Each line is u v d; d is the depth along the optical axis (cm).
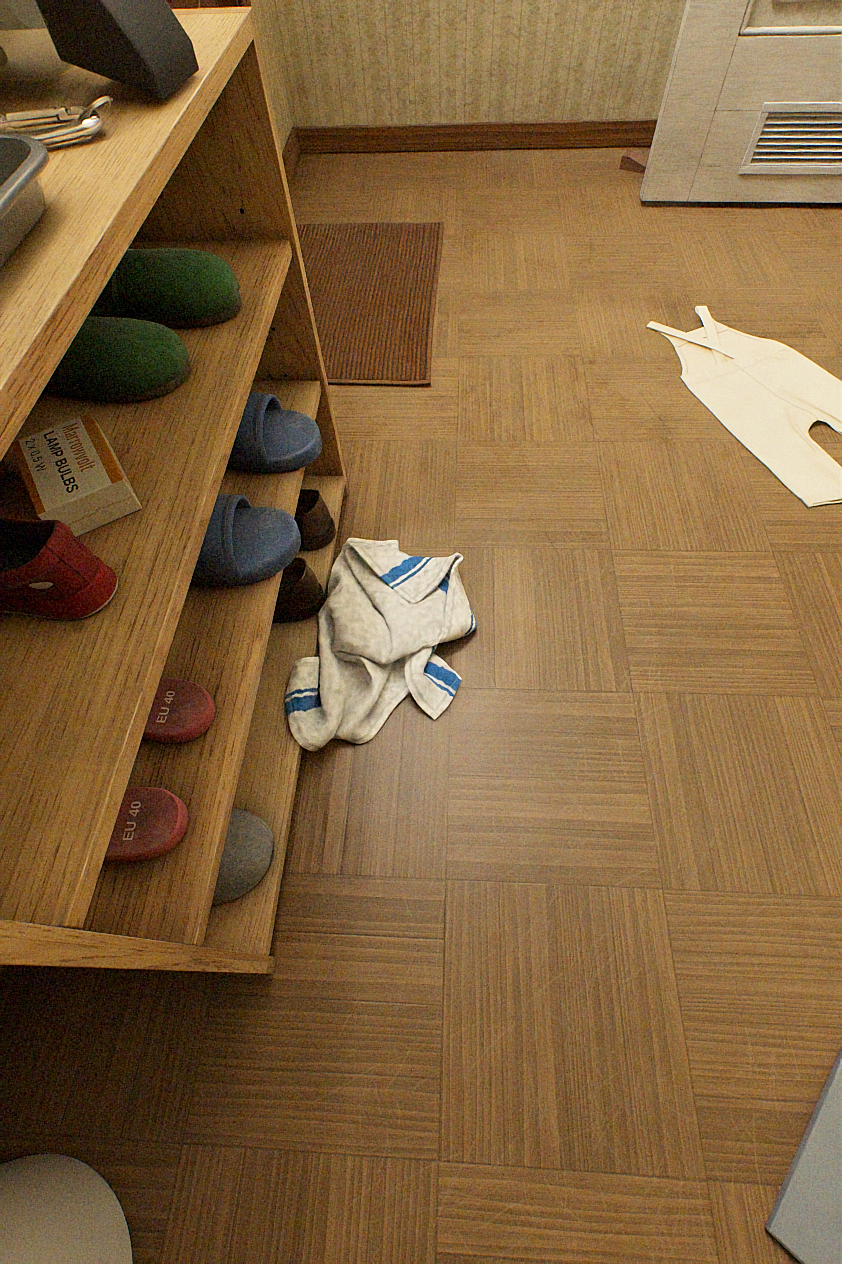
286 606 75.3
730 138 129.8
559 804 69.1
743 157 132.5
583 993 59.2
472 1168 52.6
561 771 71.1
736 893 63.5
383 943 62.2
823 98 122.7
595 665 78.4
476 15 140.7
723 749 71.9
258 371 76.7
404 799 70.0
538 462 98.6
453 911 63.5
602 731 73.6
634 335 116.1
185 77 38.9
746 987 59.0
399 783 71.0
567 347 114.8
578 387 108.4
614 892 64.0
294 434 68.9
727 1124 53.6
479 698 76.5
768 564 86.1
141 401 49.3
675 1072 55.7
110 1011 59.8
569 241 135.7
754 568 85.8
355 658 75.0
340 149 163.7
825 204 140.6
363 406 107.7
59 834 30.9
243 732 52.2
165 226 62.2
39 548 38.4
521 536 90.4
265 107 53.2
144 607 38.3
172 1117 55.2
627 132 157.5
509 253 133.8
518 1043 57.3
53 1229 43.5
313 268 132.0
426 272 129.1
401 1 139.3
